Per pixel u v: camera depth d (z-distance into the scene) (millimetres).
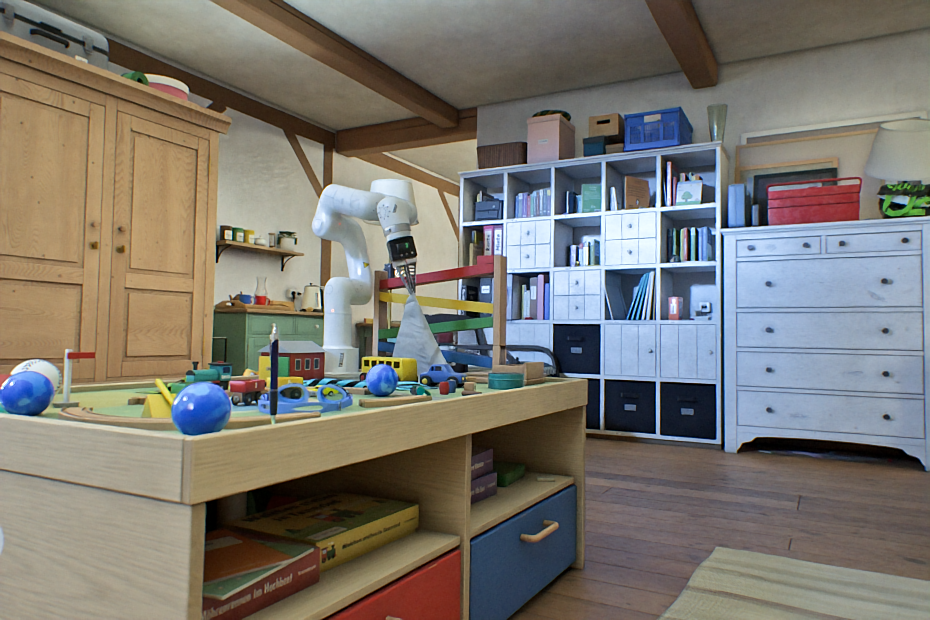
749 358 3878
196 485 744
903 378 3521
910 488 3034
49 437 866
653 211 4242
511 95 5136
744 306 3904
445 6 3771
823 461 3676
